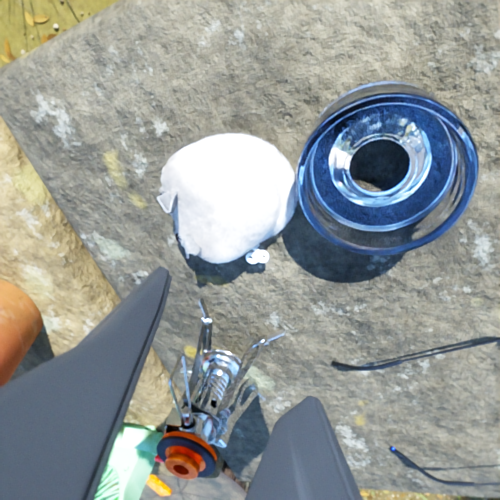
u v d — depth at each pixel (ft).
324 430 0.252
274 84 0.601
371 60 0.551
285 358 0.939
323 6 0.530
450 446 0.969
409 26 0.518
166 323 0.976
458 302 0.735
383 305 0.781
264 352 0.946
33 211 0.898
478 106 0.550
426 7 0.503
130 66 0.640
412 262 0.712
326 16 0.535
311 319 0.849
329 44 0.553
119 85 0.663
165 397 1.208
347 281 0.770
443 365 0.830
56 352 1.177
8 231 0.934
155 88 0.650
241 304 0.875
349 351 0.874
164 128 0.686
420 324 0.785
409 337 0.810
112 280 0.937
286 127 0.633
